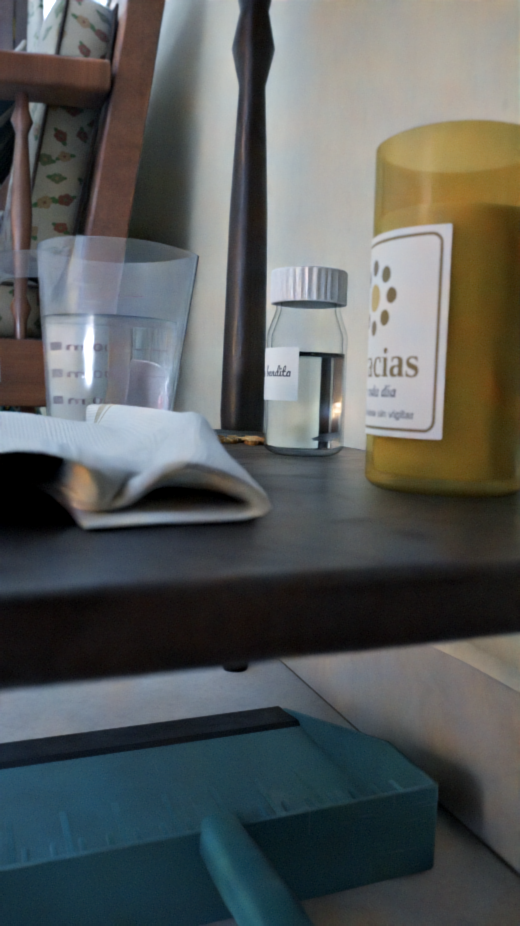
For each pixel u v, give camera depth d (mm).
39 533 171
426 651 466
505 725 397
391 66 515
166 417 267
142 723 556
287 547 164
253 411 636
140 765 485
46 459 215
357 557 157
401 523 200
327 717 576
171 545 163
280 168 702
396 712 499
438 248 247
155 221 1183
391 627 149
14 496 226
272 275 400
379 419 267
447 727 445
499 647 411
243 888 293
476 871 393
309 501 235
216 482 197
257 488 194
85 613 126
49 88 852
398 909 362
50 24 933
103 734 531
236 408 634
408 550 165
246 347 630
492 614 158
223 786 463
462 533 188
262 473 311
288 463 358
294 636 141
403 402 257
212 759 496
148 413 296
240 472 194
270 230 726
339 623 144
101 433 281
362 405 556
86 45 927
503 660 408
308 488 267
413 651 480
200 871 343
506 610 159
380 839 379
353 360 569
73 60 851
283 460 373
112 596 128
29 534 170
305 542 171
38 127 915
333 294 390
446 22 455
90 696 601
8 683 123
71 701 590
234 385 633
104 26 941
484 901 369
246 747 514
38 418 284
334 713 584
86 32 929
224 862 312
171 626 132
